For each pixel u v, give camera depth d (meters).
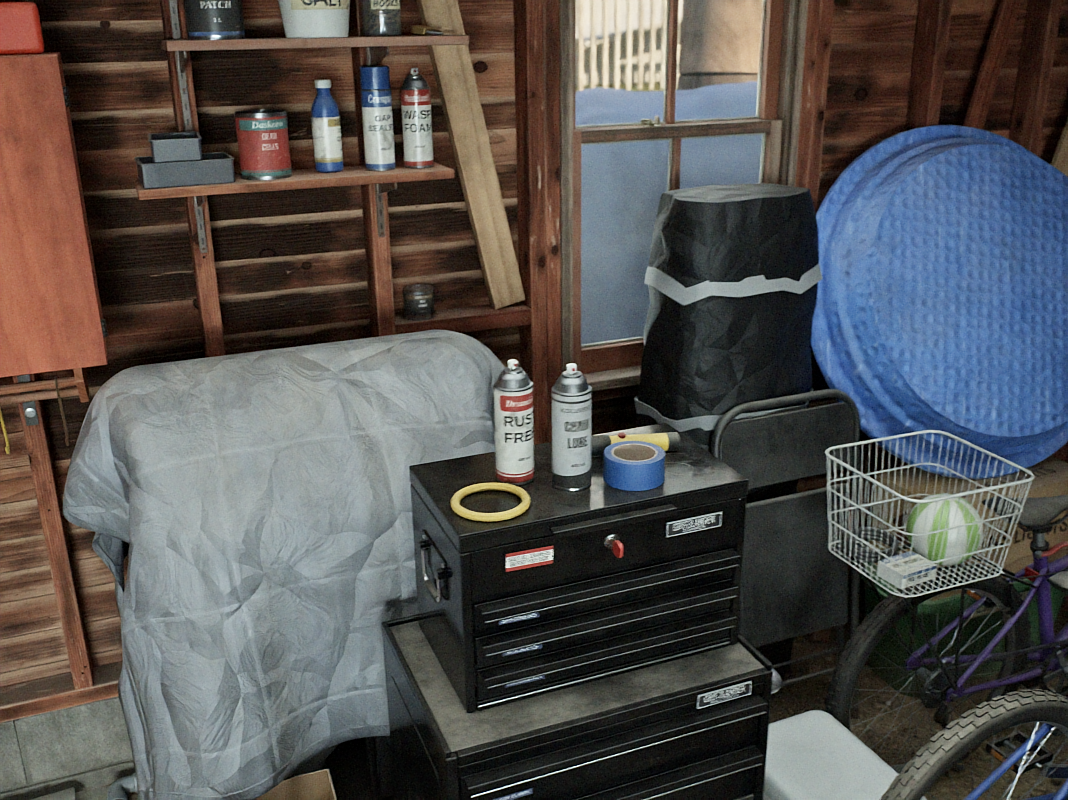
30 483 2.431
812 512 2.635
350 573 2.004
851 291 2.719
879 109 2.990
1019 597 2.481
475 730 1.668
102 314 2.268
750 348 2.506
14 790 2.558
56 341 2.055
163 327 2.433
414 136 2.295
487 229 2.586
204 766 1.942
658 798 1.810
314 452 1.998
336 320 2.587
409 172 2.260
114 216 2.317
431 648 1.887
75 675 2.521
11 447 2.389
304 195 2.458
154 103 2.277
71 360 2.077
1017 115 3.156
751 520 2.566
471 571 1.624
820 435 2.630
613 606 1.752
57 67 1.907
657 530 1.734
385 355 2.177
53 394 2.205
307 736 2.085
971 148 2.793
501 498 1.713
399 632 1.938
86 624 2.586
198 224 2.287
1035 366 2.770
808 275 2.561
